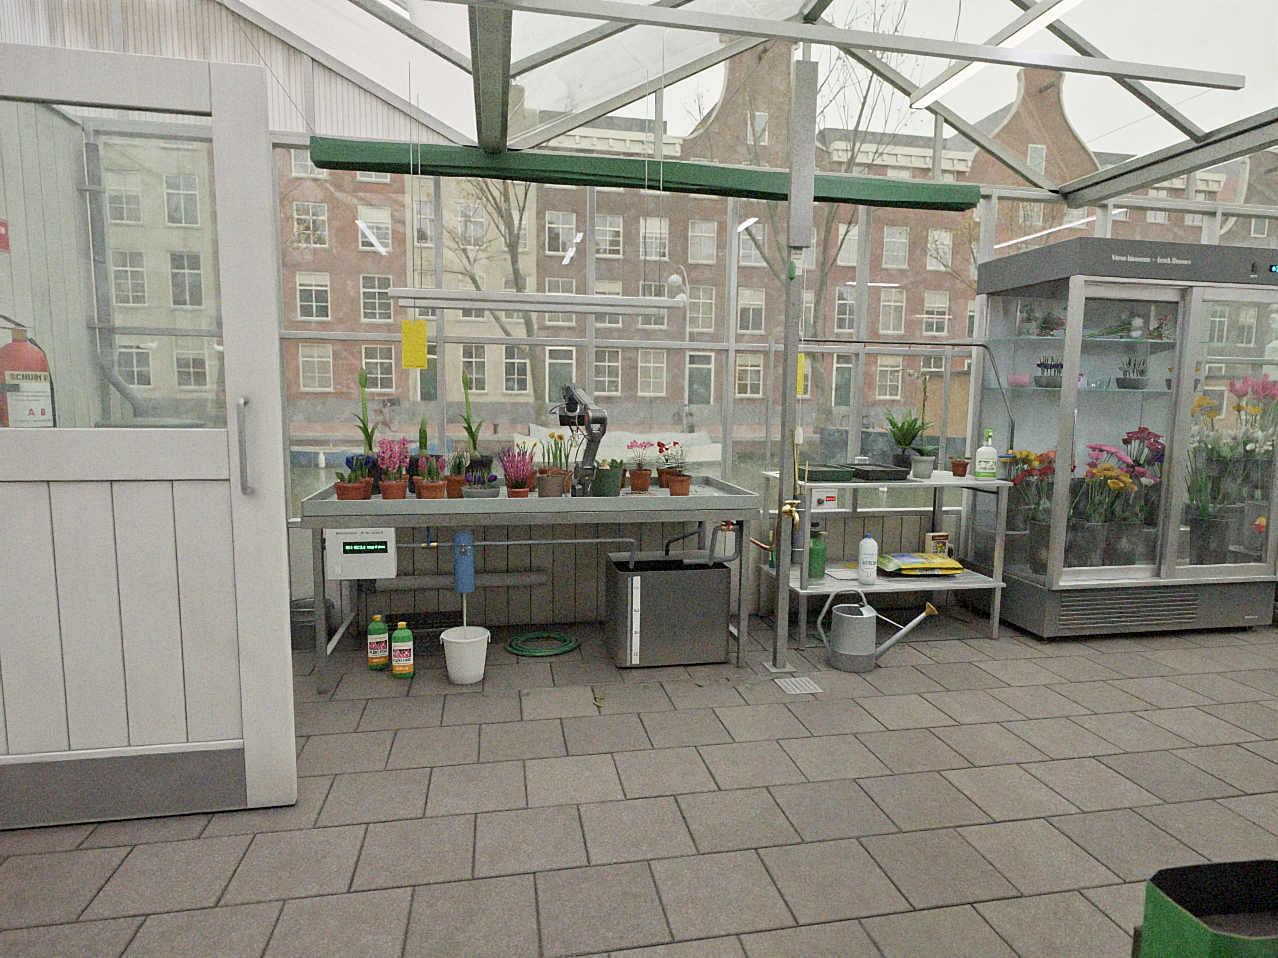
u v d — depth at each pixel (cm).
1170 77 246.3
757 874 189.6
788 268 308.7
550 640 368.7
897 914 176.0
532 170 346.7
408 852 196.6
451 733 265.8
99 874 186.1
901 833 208.4
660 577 327.1
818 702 297.4
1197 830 211.8
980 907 178.4
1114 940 168.1
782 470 322.6
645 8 211.9
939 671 333.3
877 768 244.9
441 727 270.5
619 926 170.4
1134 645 372.7
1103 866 195.0
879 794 228.9
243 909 174.2
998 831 210.2
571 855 196.3
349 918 171.8
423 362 307.2
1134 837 208.0
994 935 169.0
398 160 334.2
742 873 189.9
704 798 225.1
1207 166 345.7
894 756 253.5
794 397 318.6
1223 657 357.0
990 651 360.7
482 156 340.6
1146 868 194.2
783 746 259.5
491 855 195.9
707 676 323.6
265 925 169.1
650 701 296.3
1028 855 199.2
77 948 161.3
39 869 187.7
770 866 192.9
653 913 174.7
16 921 169.3
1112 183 392.0
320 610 295.5
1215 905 126.0
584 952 162.5
